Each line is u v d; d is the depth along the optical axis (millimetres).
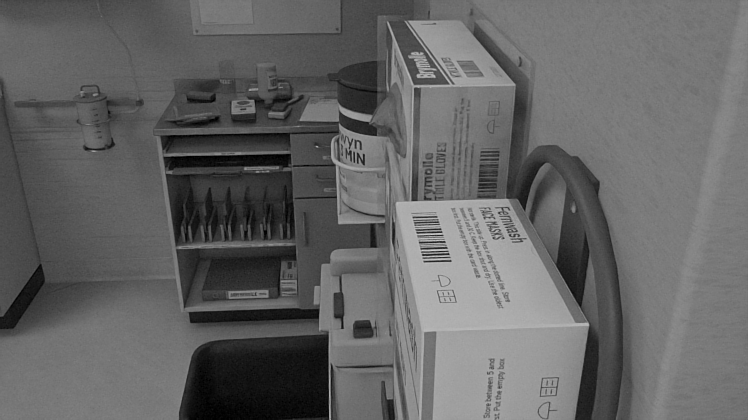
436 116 543
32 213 3222
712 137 284
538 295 397
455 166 562
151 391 2668
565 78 457
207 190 3196
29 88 2978
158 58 2956
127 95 3015
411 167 560
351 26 2946
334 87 3029
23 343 2936
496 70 571
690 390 335
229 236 2868
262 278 3089
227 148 2720
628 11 359
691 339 322
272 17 2907
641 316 353
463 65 584
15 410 2579
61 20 2868
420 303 390
